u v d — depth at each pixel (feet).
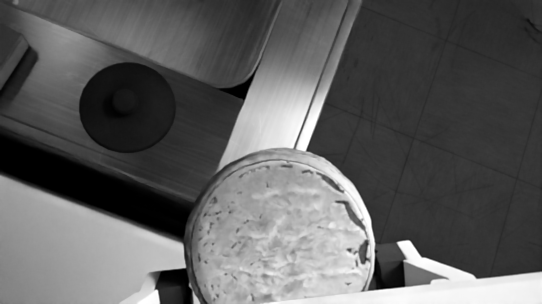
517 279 0.484
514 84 4.983
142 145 1.801
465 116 4.871
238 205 0.585
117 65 1.842
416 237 4.618
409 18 4.984
